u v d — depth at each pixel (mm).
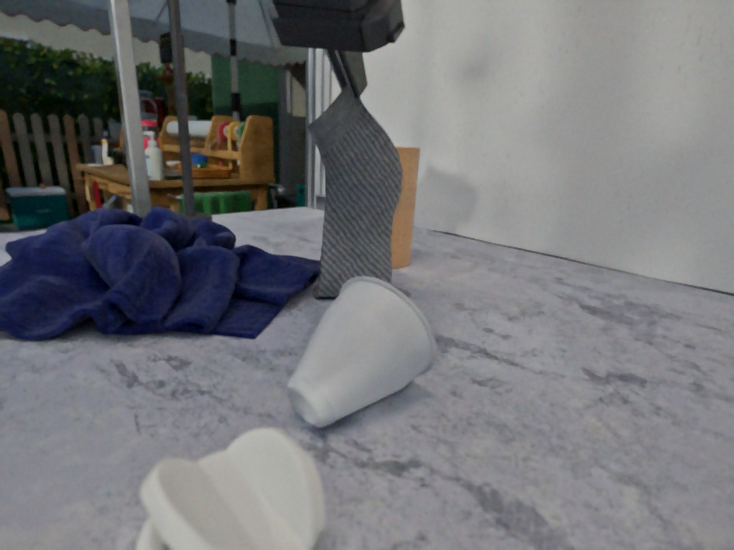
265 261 471
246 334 340
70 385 266
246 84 5236
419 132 810
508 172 701
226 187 1667
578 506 196
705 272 546
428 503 193
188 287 399
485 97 711
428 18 752
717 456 234
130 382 273
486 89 707
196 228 531
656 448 238
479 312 424
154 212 451
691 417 269
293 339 345
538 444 236
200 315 333
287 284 431
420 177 824
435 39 746
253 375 289
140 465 206
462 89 741
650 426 257
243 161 1655
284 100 5716
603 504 198
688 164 533
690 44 512
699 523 190
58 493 187
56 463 204
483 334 374
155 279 347
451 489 202
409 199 537
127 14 1048
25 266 369
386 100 851
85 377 276
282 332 356
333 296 435
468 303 447
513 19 649
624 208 593
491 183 729
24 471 198
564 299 476
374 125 412
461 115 752
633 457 230
